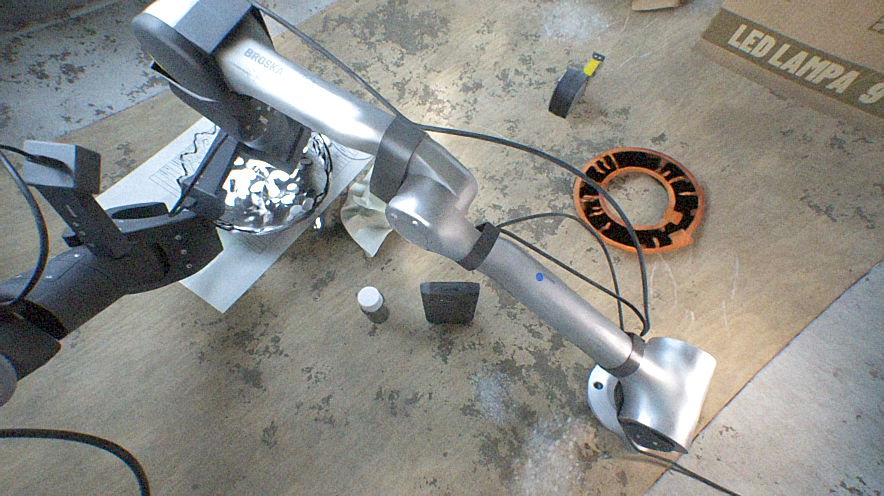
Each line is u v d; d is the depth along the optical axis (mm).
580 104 756
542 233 659
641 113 744
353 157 720
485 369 579
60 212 429
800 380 573
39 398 579
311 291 627
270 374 581
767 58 727
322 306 618
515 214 674
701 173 695
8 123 741
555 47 807
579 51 802
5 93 763
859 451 545
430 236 344
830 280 624
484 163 713
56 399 578
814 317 604
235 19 322
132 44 810
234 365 587
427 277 633
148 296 628
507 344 592
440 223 337
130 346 601
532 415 555
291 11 848
